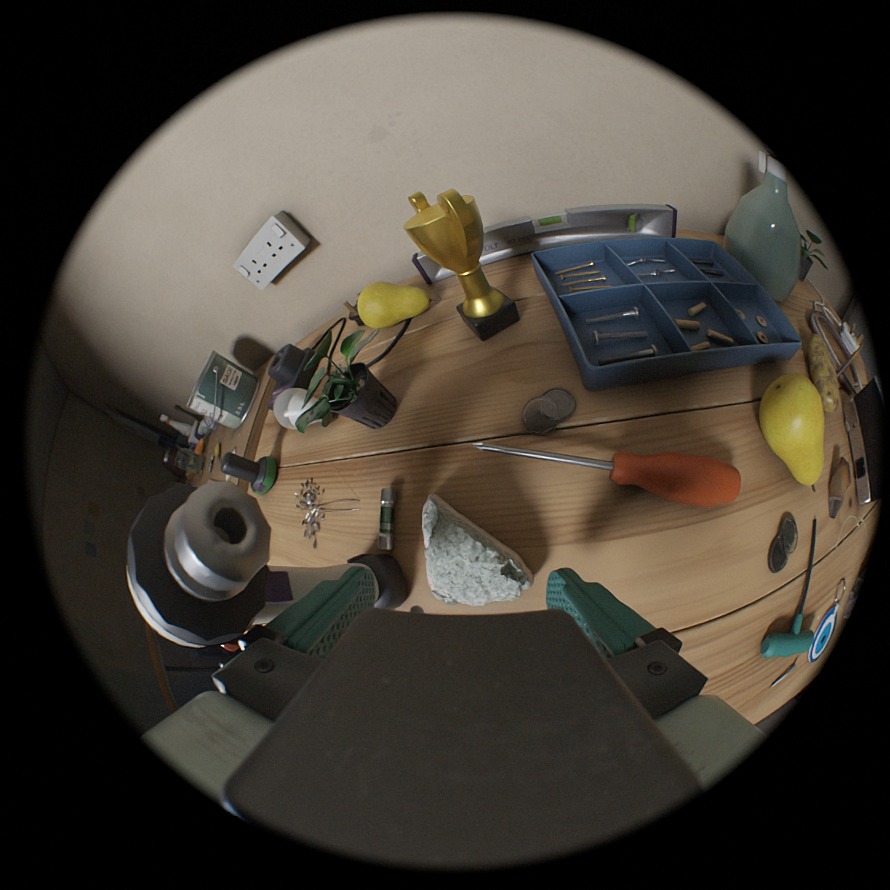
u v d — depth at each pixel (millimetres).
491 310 207
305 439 311
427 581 174
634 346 165
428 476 208
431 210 135
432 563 144
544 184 205
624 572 121
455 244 140
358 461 249
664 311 137
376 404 225
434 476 205
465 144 158
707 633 71
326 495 253
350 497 237
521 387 201
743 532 83
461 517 163
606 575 126
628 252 189
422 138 148
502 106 93
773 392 69
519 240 248
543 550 150
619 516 136
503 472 182
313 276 356
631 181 153
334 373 220
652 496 130
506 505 173
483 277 187
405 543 194
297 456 307
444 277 312
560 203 230
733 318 108
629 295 168
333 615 66
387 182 211
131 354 335
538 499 165
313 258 319
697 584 92
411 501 206
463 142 155
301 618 56
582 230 216
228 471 256
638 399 155
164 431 1059
